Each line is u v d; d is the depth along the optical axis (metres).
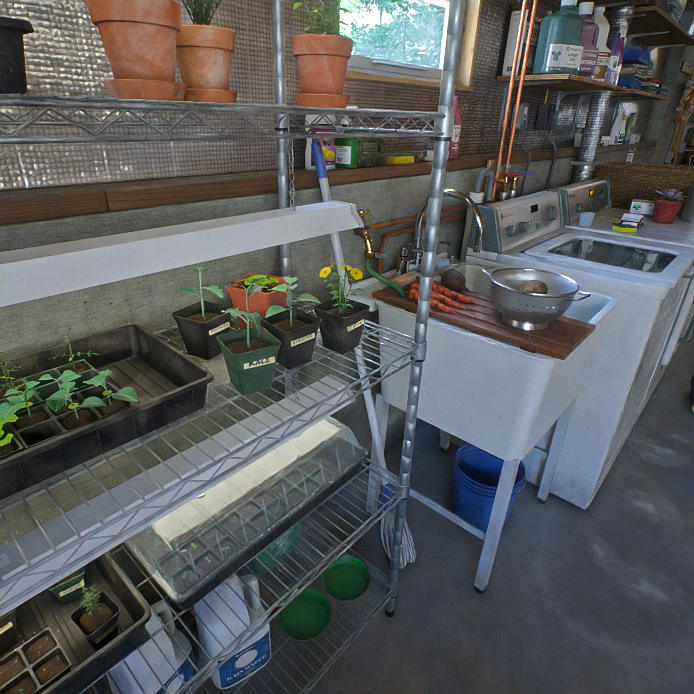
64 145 0.885
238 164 1.179
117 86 0.521
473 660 1.280
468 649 1.306
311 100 0.747
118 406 0.640
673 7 2.674
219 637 0.989
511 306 1.121
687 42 3.221
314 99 0.745
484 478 1.827
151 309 1.003
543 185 2.461
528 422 1.171
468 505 1.654
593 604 1.438
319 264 1.355
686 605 1.444
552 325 1.194
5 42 0.418
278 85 1.021
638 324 1.435
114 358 0.865
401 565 1.518
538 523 1.722
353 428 1.793
